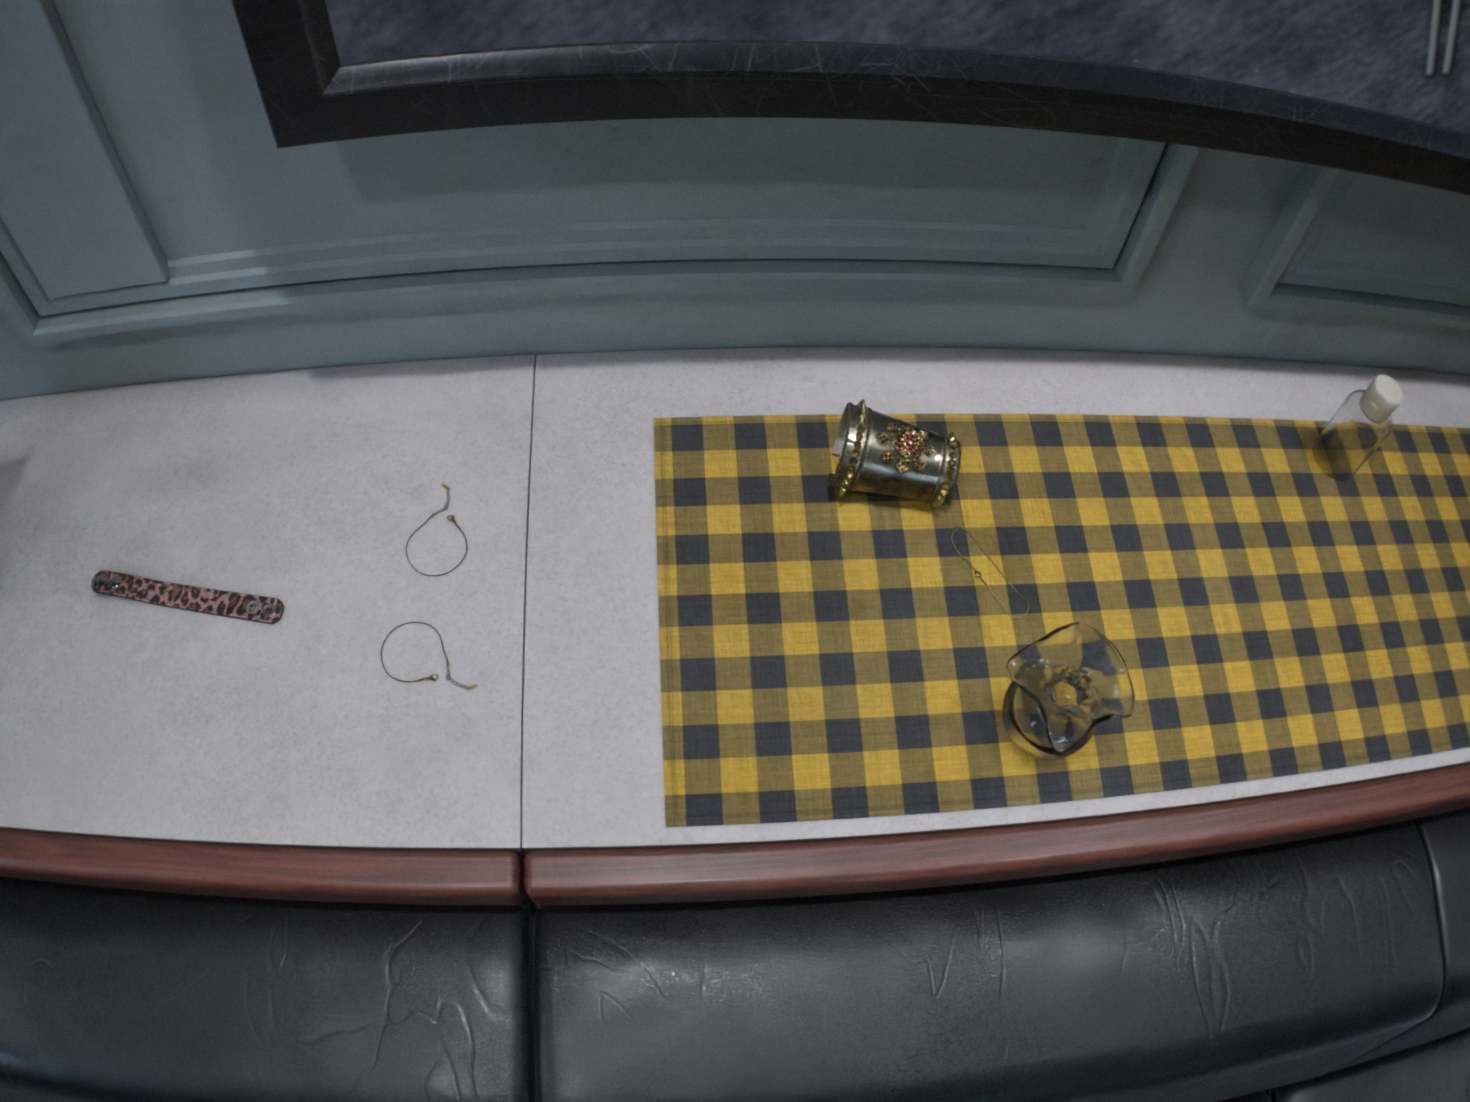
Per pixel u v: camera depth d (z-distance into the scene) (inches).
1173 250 36.28
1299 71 25.26
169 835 31.88
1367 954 32.37
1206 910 33.27
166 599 35.62
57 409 39.52
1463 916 32.71
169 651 34.83
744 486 38.19
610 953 32.72
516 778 33.31
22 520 37.08
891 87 26.11
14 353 37.31
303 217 33.29
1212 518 38.15
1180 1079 31.50
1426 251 35.26
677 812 32.90
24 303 33.99
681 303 38.70
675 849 32.40
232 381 40.10
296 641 35.18
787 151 32.35
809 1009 32.02
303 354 39.68
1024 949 32.80
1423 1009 31.88
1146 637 35.86
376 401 39.68
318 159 31.11
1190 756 33.88
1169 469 39.08
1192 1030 31.43
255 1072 30.25
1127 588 36.71
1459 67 24.02
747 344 40.97
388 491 37.89
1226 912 33.21
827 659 35.30
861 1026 31.78
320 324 38.23
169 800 32.42
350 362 40.38
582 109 26.45
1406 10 22.60
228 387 39.97
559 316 38.96
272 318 37.63
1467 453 40.26
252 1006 31.21
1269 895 33.47
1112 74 25.78
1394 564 37.49
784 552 37.04
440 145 31.21
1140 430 39.85
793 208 34.62
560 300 38.18
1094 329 40.48
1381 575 37.24
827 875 32.04
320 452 38.61
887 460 35.83
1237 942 32.73
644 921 33.46
